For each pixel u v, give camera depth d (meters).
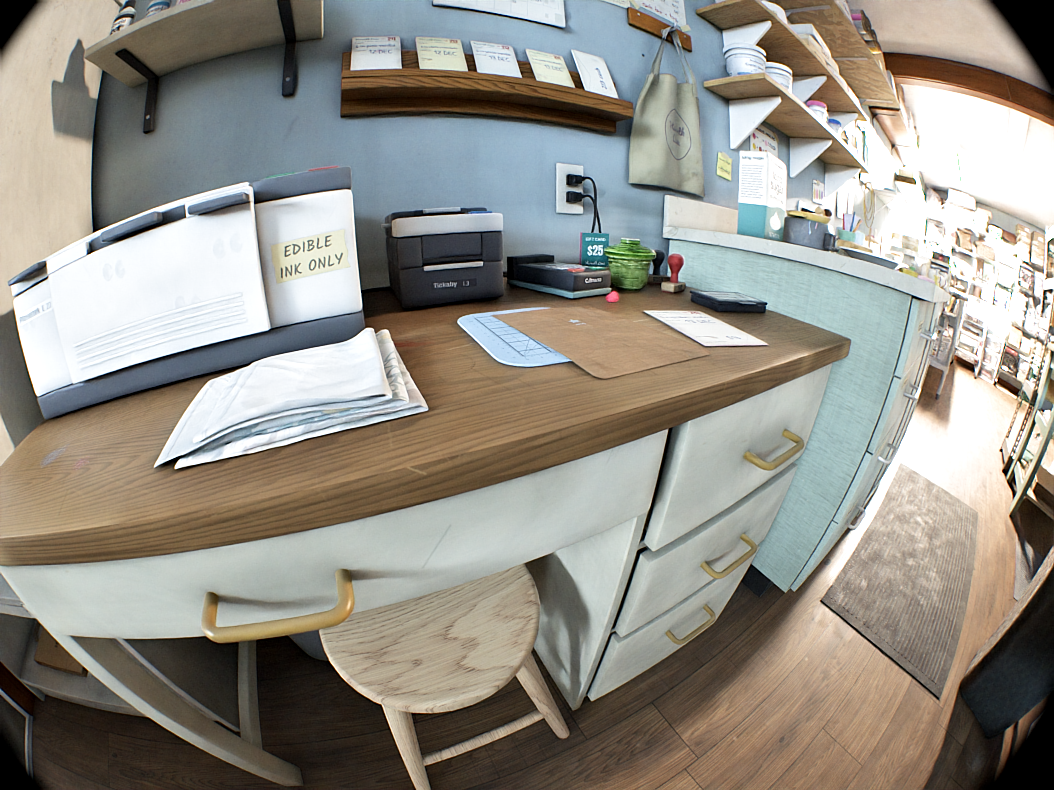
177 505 0.135
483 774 0.472
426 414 0.225
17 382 0.175
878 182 1.527
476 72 0.508
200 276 0.245
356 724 0.545
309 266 0.298
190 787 0.250
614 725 0.562
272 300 0.295
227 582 0.166
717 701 0.566
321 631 0.364
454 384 0.264
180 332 0.252
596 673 0.543
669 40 0.660
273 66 0.408
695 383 0.262
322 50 0.434
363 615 0.396
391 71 0.453
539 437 0.206
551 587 0.577
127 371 0.241
